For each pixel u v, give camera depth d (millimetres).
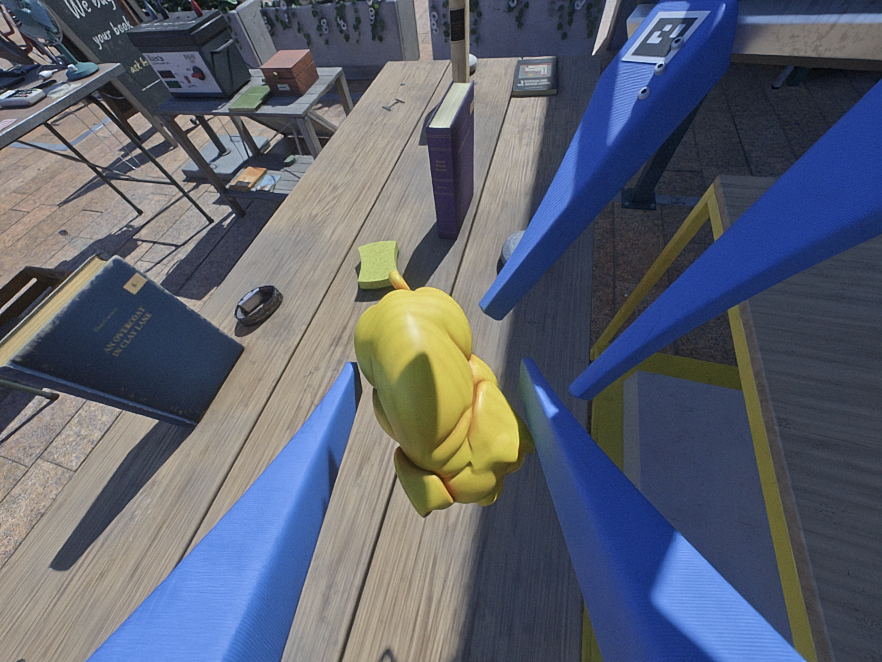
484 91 835
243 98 1354
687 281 70
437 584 318
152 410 377
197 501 387
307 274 565
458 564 324
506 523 337
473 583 315
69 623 339
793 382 372
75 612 343
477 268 525
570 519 66
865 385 361
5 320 1562
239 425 431
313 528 69
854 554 291
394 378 84
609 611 51
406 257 557
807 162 62
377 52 2557
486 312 106
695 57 82
